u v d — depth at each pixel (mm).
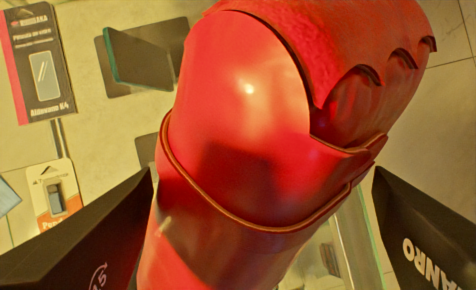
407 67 98
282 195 89
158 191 123
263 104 78
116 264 103
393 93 96
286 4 78
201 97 88
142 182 118
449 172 1293
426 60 105
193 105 91
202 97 88
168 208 117
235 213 97
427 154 1292
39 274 75
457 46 1312
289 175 85
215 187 96
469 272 77
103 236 96
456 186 1292
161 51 655
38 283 74
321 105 75
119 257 105
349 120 83
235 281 116
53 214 639
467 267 77
